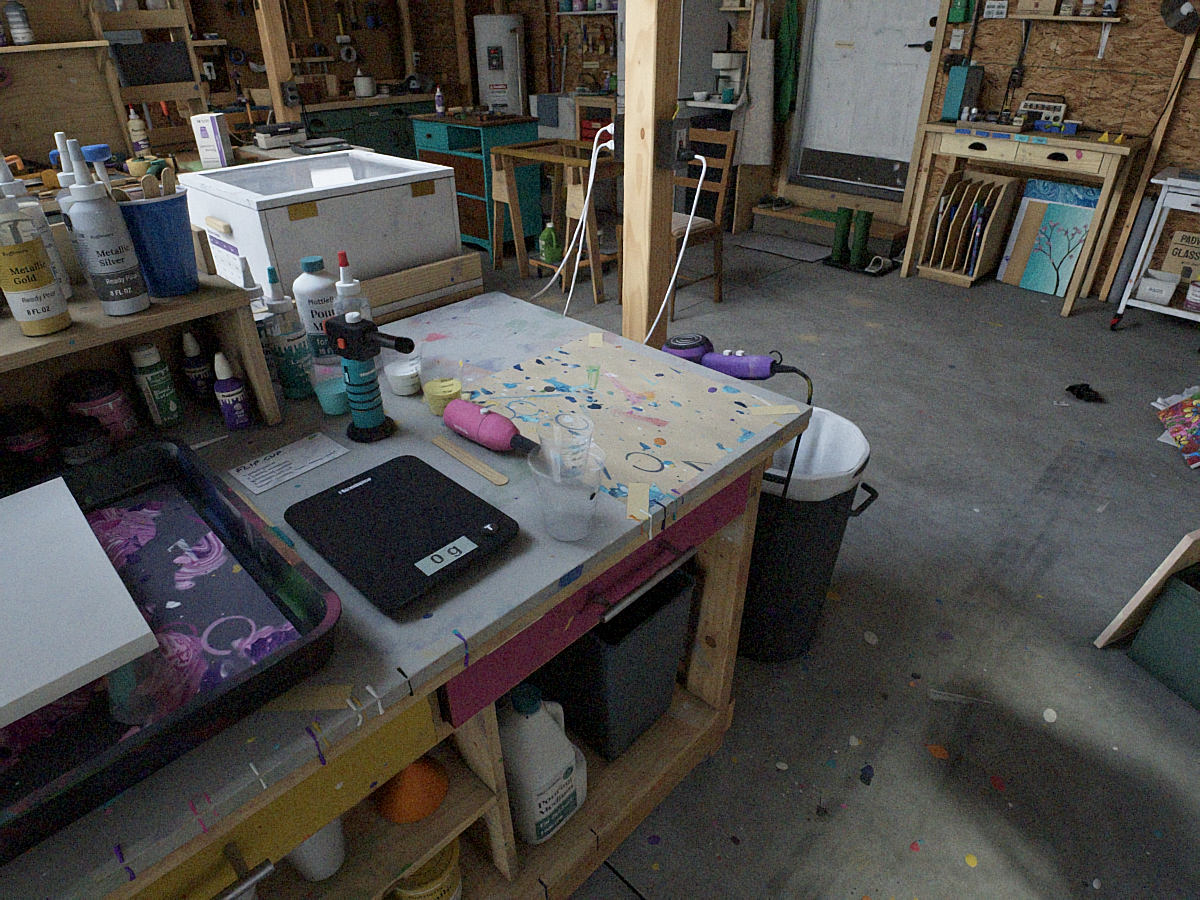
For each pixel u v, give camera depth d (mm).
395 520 723
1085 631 1732
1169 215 3609
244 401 914
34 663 474
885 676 1623
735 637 1230
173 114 4997
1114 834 1274
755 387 1028
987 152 3653
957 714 1526
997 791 1363
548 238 3973
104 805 466
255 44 5078
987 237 3935
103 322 755
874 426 2651
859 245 4280
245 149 2984
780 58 4588
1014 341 3384
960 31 3957
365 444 890
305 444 888
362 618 627
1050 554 1995
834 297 3924
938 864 1241
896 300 3888
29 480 781
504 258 4590
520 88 6227
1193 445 2435
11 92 2466
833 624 1770
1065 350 3293
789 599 1543
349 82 5765
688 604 1165
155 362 891
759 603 1565
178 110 4889
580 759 1111
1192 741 1443
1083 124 3731
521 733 1011
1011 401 2830
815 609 1603
